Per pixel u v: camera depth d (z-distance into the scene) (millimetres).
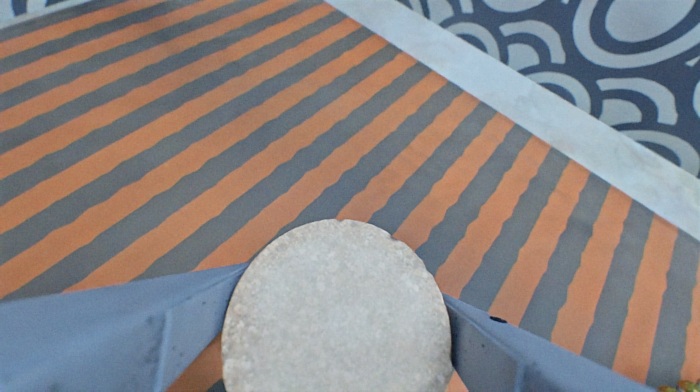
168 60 230
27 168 172
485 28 275
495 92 262
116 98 205
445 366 71
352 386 66
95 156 181
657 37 203
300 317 72
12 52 214
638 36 209
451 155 218
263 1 285
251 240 168
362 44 271
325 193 189
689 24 189
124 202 169
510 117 248
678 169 243
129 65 222
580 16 223
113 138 189
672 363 163
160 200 173
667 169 241
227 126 205
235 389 64
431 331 74
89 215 163
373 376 68
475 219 193
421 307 77
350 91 238
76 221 161
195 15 262
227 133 203
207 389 132
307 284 76
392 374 69
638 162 241
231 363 66
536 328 163
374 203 190
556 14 232
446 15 291
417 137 223
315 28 274
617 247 196
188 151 192
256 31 261
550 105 263
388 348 71
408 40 285
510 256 183
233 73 232
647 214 214
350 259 81
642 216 212
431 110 239
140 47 233
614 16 210
